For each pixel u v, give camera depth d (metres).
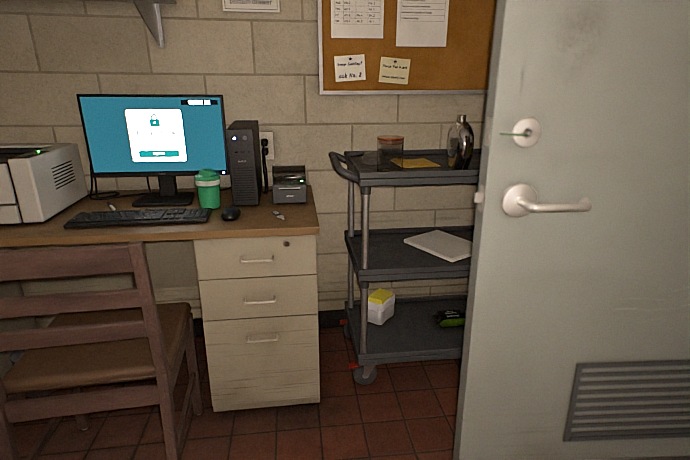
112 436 1.653
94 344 1.362
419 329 2.031
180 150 1.739
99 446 1.610
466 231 2.169
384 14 1.876
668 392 1.151
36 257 1.024
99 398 1.226
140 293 1.106
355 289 2.288
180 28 1.816
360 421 1.716
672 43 0.876
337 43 1.889
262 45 1.872
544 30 0.851
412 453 1.575
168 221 1.524
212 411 1.767
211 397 1.689
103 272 1.068
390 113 2.025
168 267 2.062
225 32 1.840
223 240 1.499
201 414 1.752
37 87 1.824
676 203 0.984
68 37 1.781
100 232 1.454
